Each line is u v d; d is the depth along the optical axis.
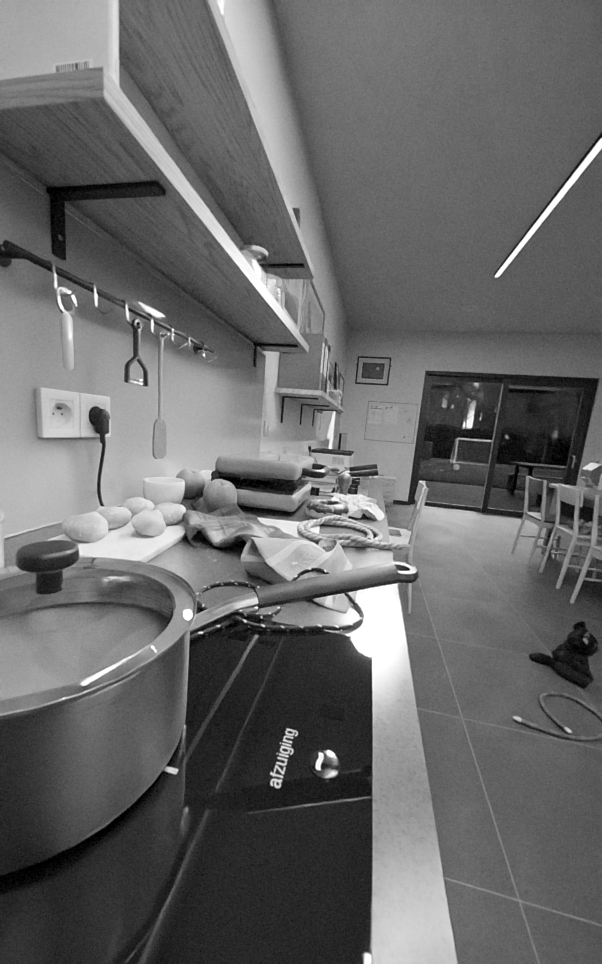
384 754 0.245
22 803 0.156
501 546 4.074
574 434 5.440
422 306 4.561
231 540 0.590
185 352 1.055
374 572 0.278
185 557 0.564
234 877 0.169
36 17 0.456
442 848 1.021
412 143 2.038
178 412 1.054
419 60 1.586
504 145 2.001
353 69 1.648
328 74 1.681
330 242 3.185
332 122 1.941
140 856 0.174
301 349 1.660
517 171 2.183
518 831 1.083
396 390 5.825
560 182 2.245
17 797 0.154
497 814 1.127
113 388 0.784
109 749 0.174
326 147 2.117
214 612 0.247
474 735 1.423
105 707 0.168
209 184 1.057
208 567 0.533
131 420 0.854
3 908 0.153
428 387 5.819
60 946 0.143
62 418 0.663
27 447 0.604
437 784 1.209
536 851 1.033
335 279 3.809
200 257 0.801
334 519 0.814
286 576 0.474
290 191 1.907
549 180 2.236
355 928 0.155
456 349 5.552
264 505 0.867
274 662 0.325
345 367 5.935
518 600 2.693
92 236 0.685
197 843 0.181
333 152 2.150
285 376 2.045
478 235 2.893
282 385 2.056
